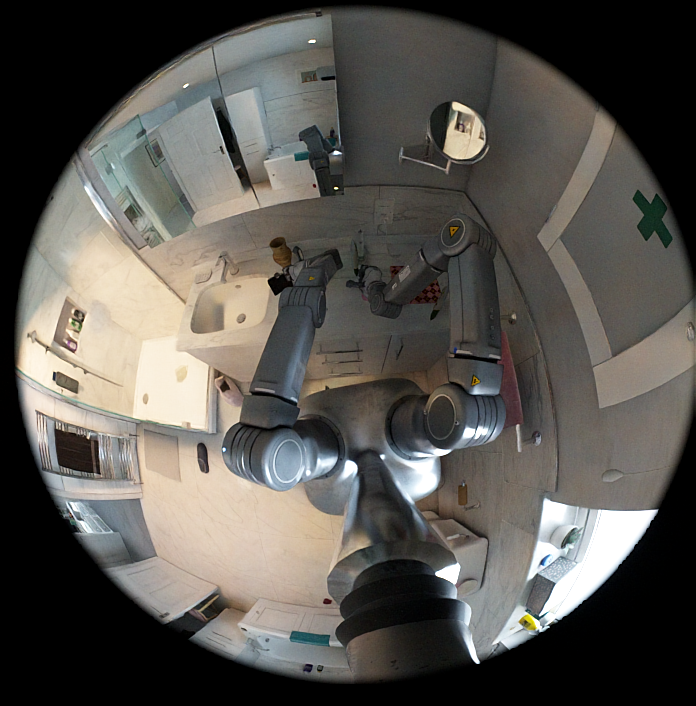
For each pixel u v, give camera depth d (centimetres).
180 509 123.8
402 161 55.4
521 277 56.4
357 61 24.2
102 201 34.6
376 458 31.8
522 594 20.2
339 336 90.6
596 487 20.7
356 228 98.7
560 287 40.0
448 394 33.8
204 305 107.8
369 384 56.7
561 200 21.2
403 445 43.4
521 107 21.8
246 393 167.9
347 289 98.0
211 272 104.5
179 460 143.5
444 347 118.4
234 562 107.8
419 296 95.6
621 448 17.2
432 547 5.5
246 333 91.8
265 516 130.8
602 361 19.5
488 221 67.1
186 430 154.7
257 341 90.3
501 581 36.6
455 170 67.2
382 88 35.4
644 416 12.6
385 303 61.6
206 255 98.4
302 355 43.3
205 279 104.1
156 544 95.7
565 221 22.4
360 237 88.2
